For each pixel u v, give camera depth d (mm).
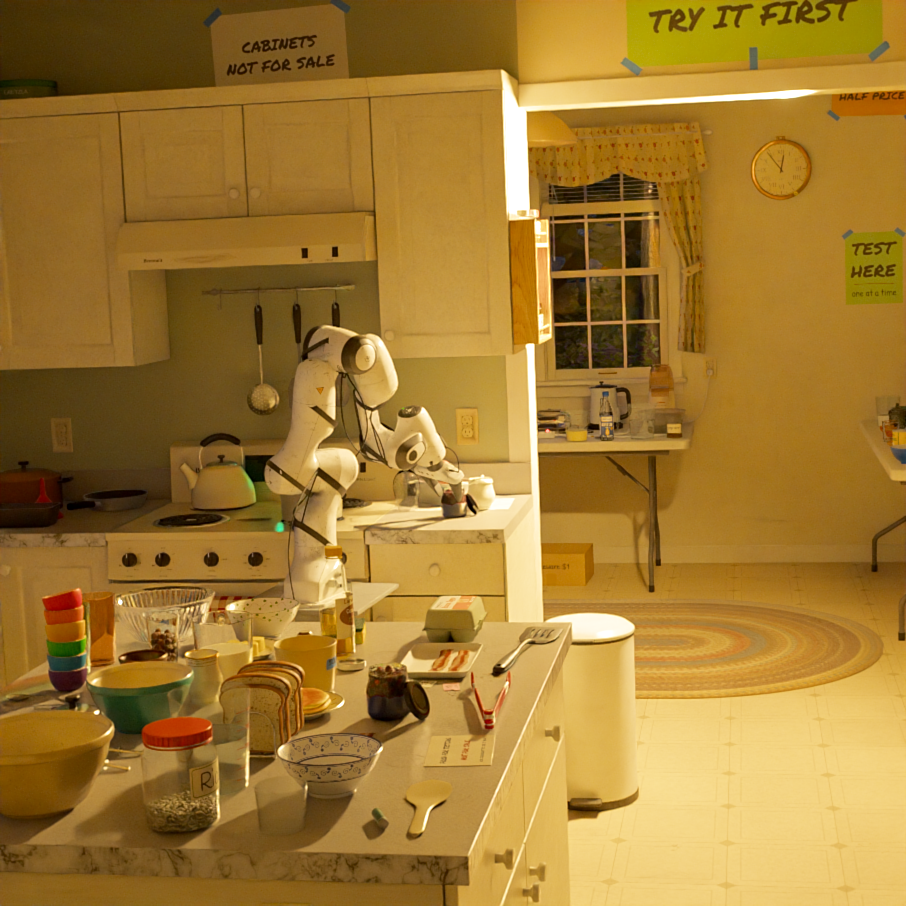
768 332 8360
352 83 4704
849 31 4777
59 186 4930
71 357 4992
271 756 2513
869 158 8164
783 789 5013
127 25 5159
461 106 4685
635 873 4396
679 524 8566
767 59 4829
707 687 6162
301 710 2623
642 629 7123
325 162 4777
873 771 5145
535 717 2759
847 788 4998
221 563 4650
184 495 5234
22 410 5387
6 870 2207
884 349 8269
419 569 4591
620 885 4318
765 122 8231
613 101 4909
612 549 8634
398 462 4468
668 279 8414
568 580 8123
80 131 4895
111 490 5275
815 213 8244
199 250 4752
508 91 4755
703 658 6589
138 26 5153
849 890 4223
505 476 5107
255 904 2171
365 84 4701
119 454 5346
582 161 8270
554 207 8463
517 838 2663
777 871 4369
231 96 4784
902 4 4743
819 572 8197
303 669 2862
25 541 4749
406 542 4547
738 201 8303
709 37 4849
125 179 4889
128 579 4700
